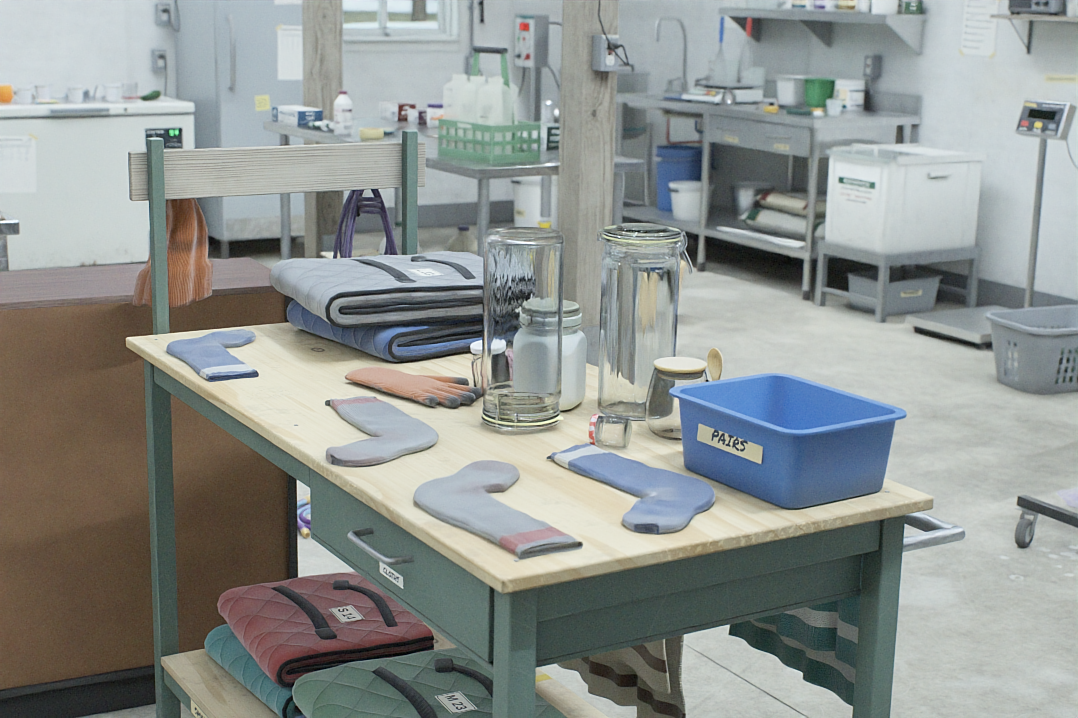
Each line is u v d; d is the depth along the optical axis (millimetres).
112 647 3431
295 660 2811
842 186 7783
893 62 8396
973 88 7942
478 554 1912
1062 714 3563
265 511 3519
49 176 8235
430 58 9994
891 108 8410
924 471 5327
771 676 3726
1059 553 4580
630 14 10374
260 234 8852
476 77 5834
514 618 1885
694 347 7059
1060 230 7568
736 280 8667
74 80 8922
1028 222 7728
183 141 8553
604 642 2010
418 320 2854
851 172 7720
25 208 8206
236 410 2528
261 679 2887
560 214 5676
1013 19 7515
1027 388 6387
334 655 2852
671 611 2055
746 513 2081
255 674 2907
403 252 3277
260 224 8840
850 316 7791
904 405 6159
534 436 2409
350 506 2254
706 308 7907
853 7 8311
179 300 3104
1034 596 4252
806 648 2600
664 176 9375
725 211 9507
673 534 1996
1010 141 7774
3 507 3267
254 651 2885
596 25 5456
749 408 2330
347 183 3194
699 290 8364
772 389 2347
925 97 8226
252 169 3088
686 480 2164
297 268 3021
